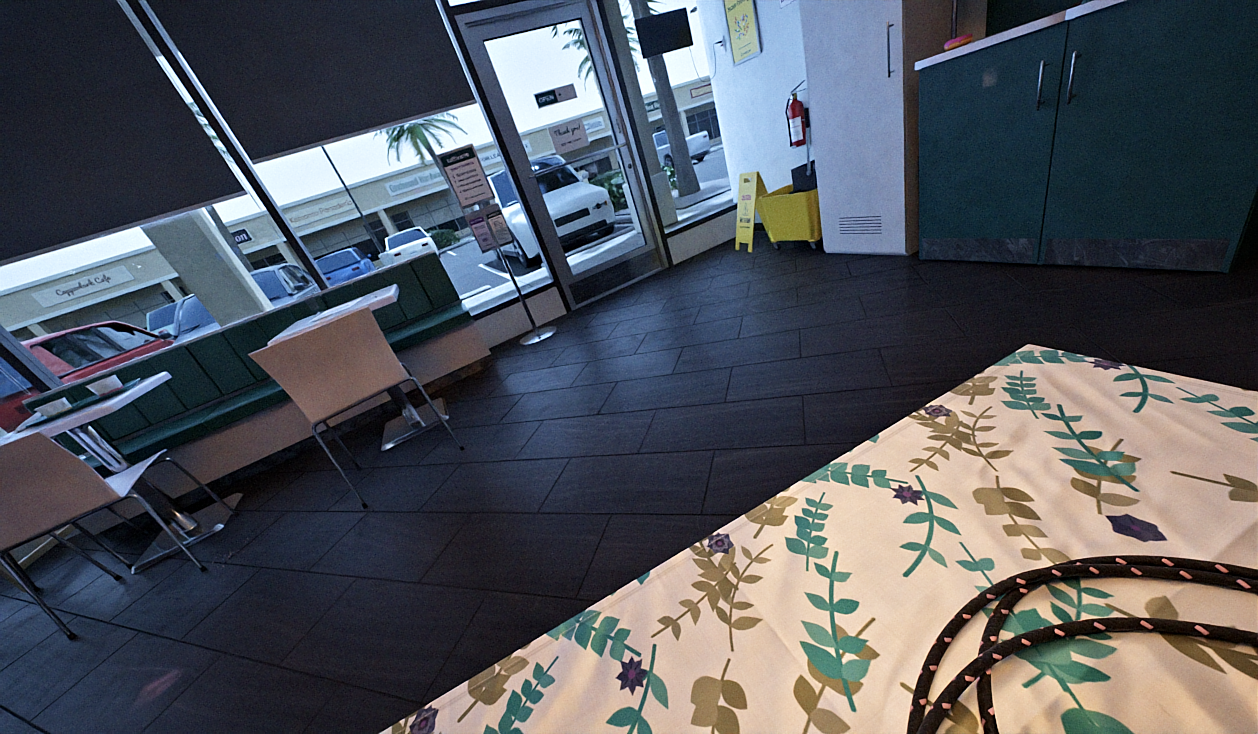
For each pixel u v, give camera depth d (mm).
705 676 193
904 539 220
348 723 1061
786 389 1728
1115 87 1527
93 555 2395
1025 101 1744
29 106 2173
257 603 1579
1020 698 155
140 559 2114
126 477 1886
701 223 4096
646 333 2748
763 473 1365
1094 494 210
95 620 1816
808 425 1498
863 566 214
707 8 3504
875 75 2222
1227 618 156
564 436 1944
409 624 1274
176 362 2642
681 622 218
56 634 1813
